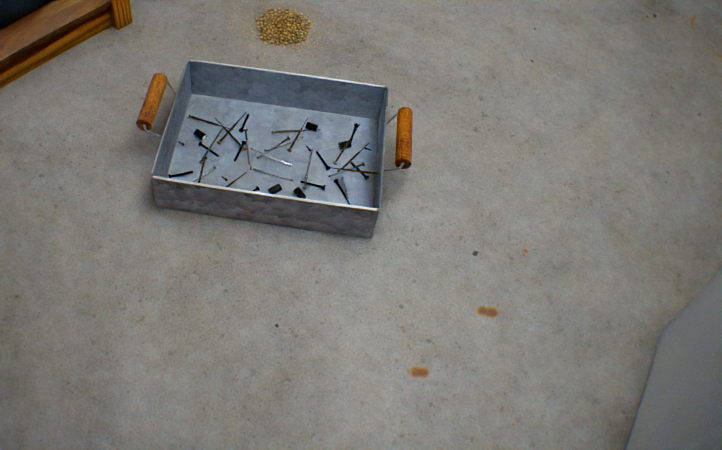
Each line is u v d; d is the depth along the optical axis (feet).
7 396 2.876
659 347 3.224
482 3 5.047
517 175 4.014
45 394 2.919
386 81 4.428
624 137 4.289
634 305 3.466
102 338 3.154
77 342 3.122
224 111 4.155
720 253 3.712
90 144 3.912
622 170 4.101
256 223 3.669
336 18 4.786
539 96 4.462
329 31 4.692
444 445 2.934
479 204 3.858
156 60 4.391
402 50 4.630
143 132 4.003
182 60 4.408
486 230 3.746
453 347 3.277
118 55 4.395
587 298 3.490
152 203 3.692
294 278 3.473
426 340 3.295
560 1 5.176
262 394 3.054
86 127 3.990
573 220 3.827
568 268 3.612
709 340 2.550
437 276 3.539
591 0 5.238
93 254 3.452
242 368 3.132
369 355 3.225
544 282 3.547
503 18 4.957
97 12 4.348
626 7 5.242
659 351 3.191
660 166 4.148
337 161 3.979
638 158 4.178
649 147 4.250
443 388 3.129
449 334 3.323
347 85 4.018
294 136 4.074
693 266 3.646
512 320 3.389
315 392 3.082
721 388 2.129
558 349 3.285
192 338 3.209
